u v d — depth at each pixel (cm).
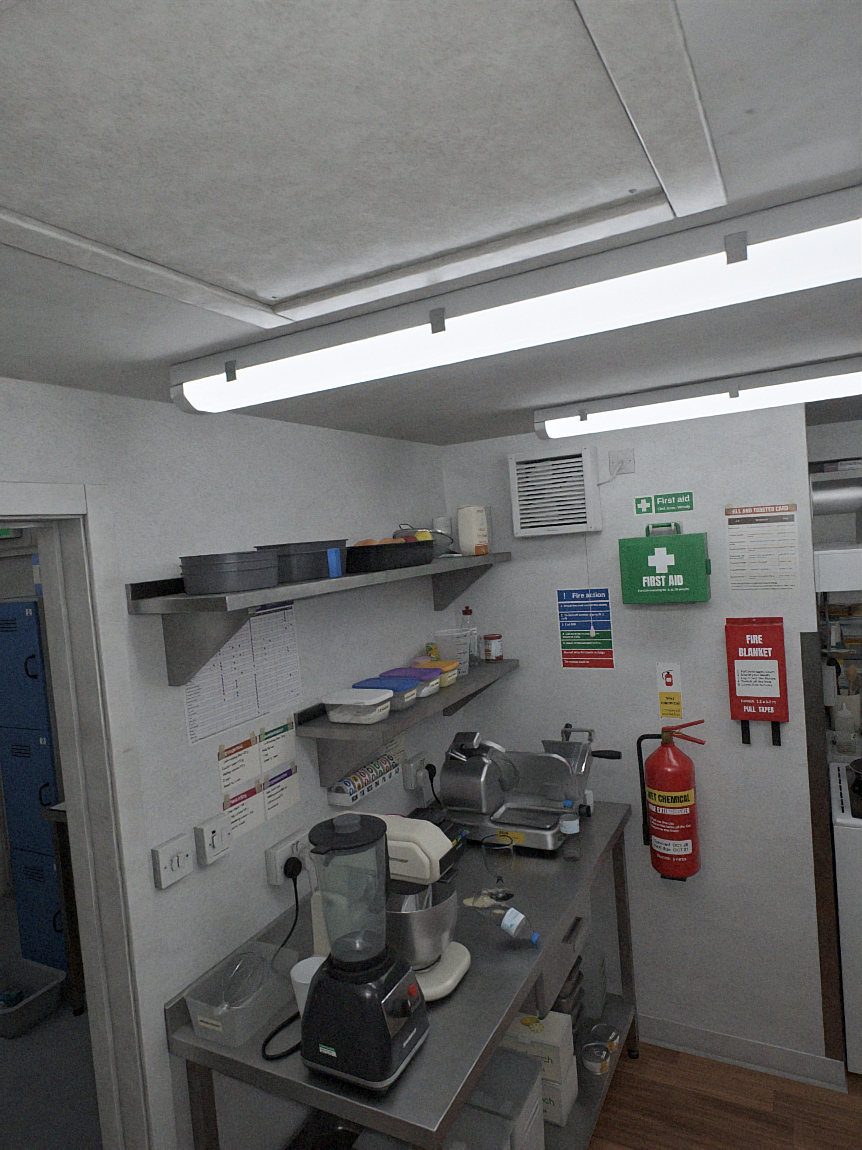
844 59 57.5
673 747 240.0
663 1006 260.1
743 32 53.3
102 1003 149.5
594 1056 226.6
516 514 260.7
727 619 239.3
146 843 150.3
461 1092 131.5
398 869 159.2
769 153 71.8
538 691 273.0
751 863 242.2
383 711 193.4
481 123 61.0
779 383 184.3
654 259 90.7
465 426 237.7
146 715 153.8
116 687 145.9
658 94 57.4
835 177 78.3
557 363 156.8
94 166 62.6
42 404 136.5
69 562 145.0
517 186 72.8
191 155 62.2
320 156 64.1
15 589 403.3
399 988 137.4
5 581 407.0
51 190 66.0
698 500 240.8
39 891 326.4
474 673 248.0
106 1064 150.5
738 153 71.2
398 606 248.6
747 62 56.9
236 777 176.1
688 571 234.1
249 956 164.8
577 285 95.5
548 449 253.5
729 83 59.5
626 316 95.5
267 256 84.9
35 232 72.0
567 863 214.8
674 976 257.4
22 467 132.4
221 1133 166.1
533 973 165.5
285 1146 181.0
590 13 47.6
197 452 170.5
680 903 254.3
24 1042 292.7
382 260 89.0
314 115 57.9
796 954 237.8
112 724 144.6
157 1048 150.1
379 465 242.4
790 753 233.8
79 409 143.4
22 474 132.3
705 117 62.2
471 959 170.5
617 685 258.6
